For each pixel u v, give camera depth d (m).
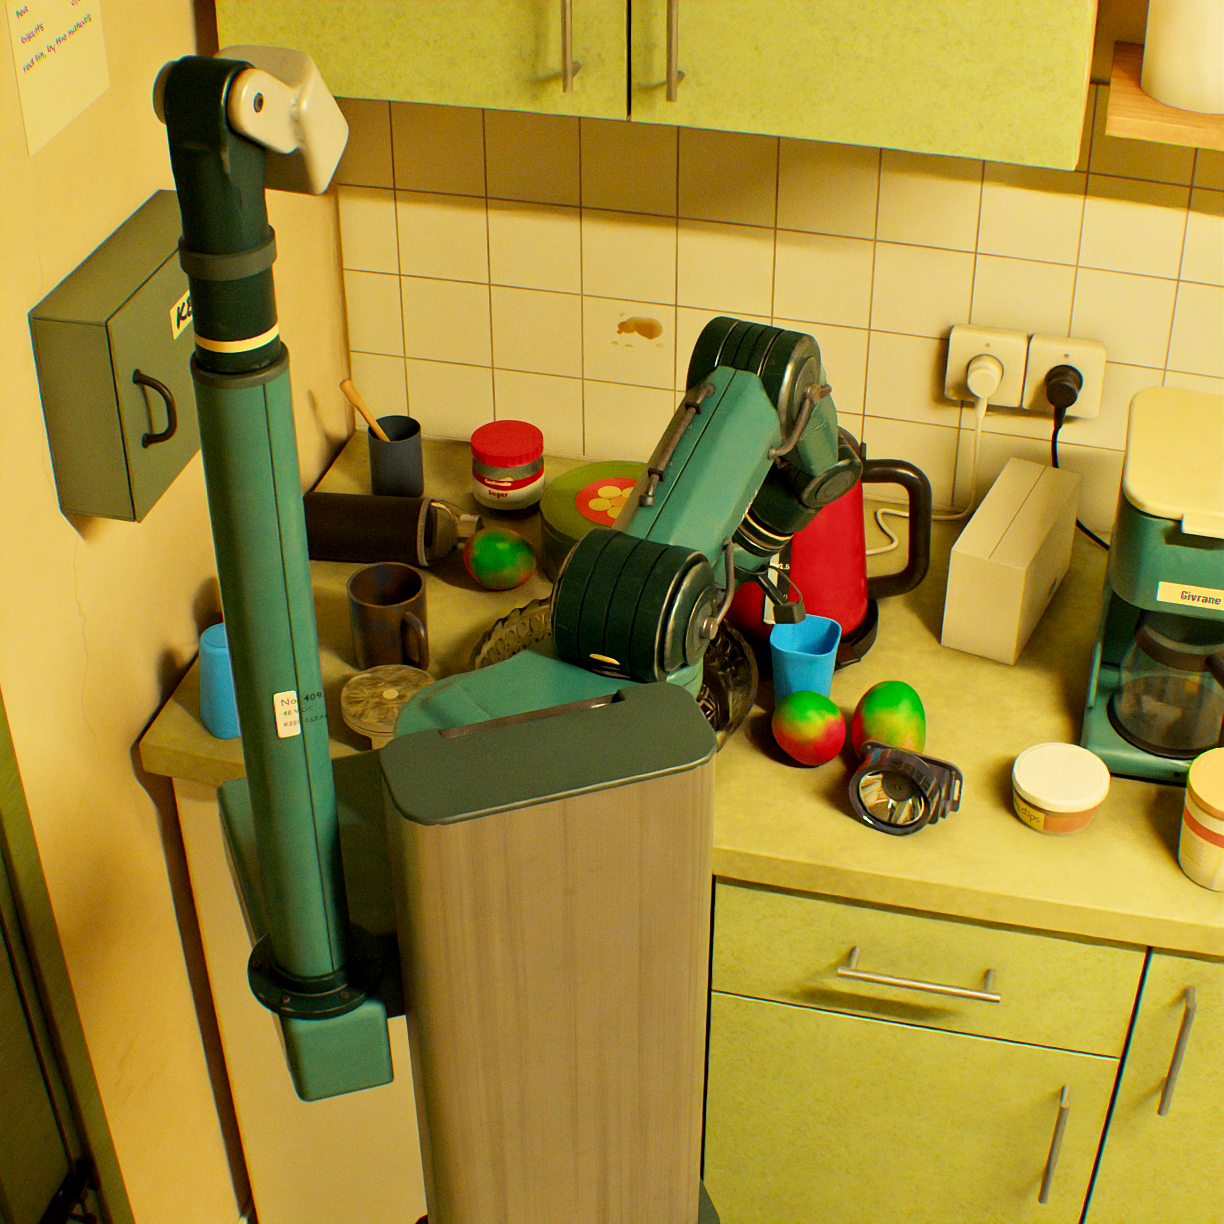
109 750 1.965
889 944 1.895
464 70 1.825
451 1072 1.312
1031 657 2.095
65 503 1.788
